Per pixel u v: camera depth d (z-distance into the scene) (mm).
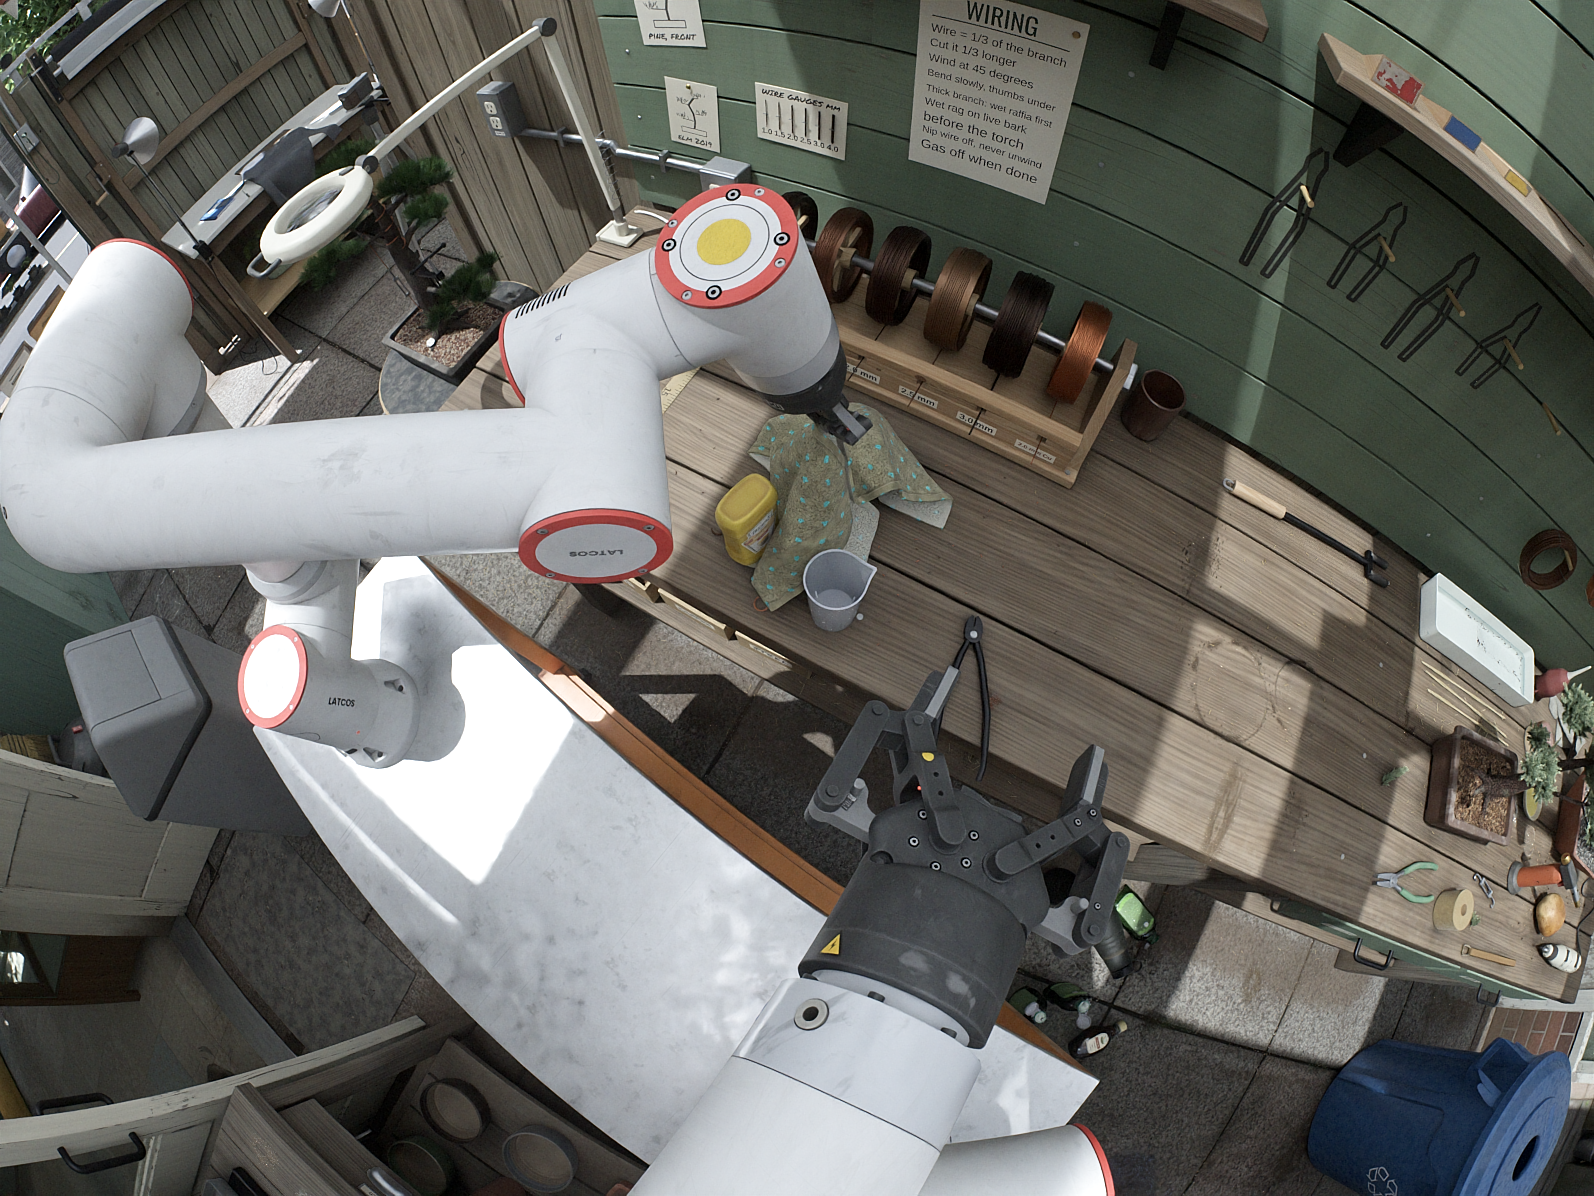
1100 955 1242
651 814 680
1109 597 774
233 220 1567
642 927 627
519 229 1425
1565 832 504
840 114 759
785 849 1254
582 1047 565
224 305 2095
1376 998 1099
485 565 1758
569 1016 581
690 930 626
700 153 942
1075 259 781
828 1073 144
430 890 636
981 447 866
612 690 1609
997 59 581
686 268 312
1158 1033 1183
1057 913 224
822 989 172
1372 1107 785
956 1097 147
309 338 2226
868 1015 159
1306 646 732
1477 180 261
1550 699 639
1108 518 819
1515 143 255
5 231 1490
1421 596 743
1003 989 181
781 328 345
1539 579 552
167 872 1184
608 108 948
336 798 677
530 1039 566
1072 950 216
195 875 1304
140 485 214
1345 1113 857
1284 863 617
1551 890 492
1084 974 1275
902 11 578
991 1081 540
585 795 688
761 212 306
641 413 320
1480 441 540
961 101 657
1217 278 668
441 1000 1261
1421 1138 553
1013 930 192
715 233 310
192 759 955
